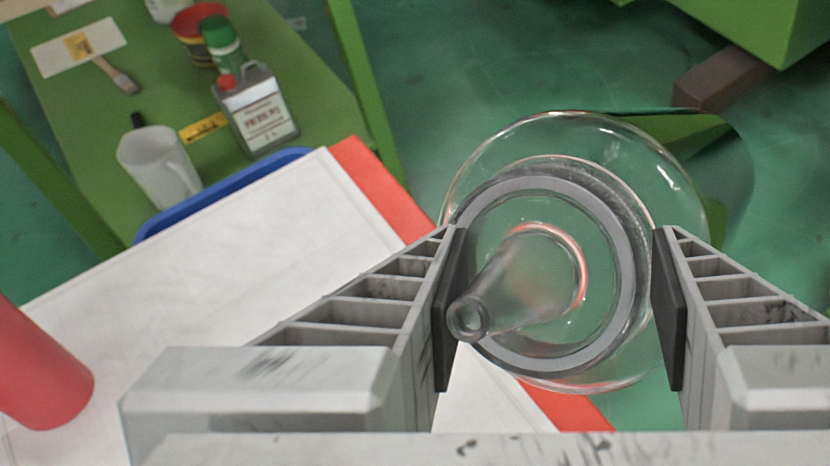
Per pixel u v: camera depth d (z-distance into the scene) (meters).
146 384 0.083
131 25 1.903
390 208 0.653
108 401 0.534
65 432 0.519
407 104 1.990
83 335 0.572
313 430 0.082
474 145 1.879
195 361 0.088
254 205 0.659
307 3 2.323
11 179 1.840
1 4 0.972
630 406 1.399
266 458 0.071
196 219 0.649
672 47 2.127
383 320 0.114
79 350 0.563
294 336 0.105
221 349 0.090
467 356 0.553
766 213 1.706
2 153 1.904
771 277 1.587
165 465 0.070
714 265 0.134
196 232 0.639
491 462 0.071
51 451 0.510
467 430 0.514
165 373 0.085
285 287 0.598
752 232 1.670
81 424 0.523
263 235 0.635
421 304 0.112
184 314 0.583
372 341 0.104
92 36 1.875
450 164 1.836
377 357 0.089
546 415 0.521
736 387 0.086
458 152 1.864
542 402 0.527
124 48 1.837
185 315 0.583
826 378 0.086
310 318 0.110
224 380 0.084
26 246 1.694
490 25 2.220
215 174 1.537
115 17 1.929
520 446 0.073
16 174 1.851
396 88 2.036
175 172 1.410
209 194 1.139
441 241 0.140
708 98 1.844
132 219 1.460
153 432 0.082
